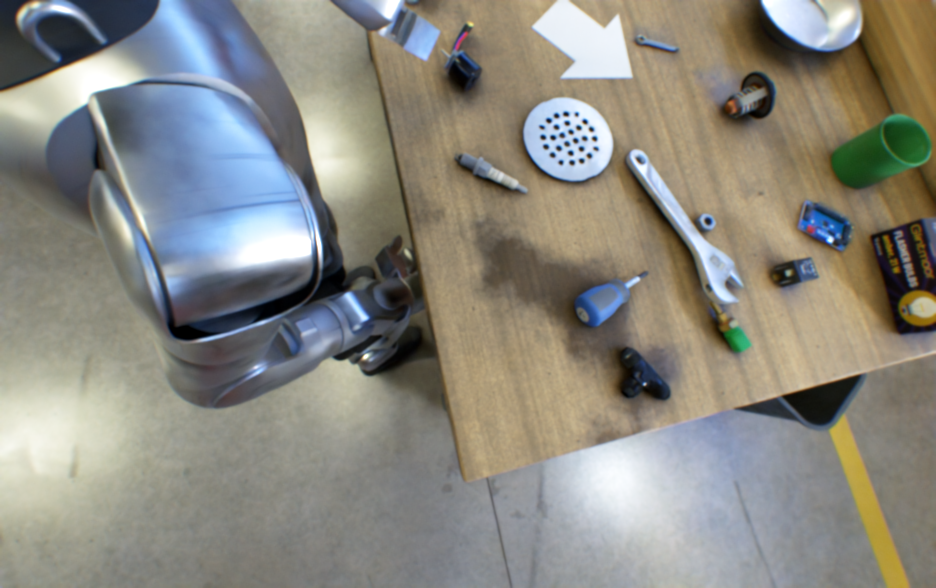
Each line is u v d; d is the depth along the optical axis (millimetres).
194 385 264
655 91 524
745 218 502
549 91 503
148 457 1113
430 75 485
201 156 165
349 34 1467
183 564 1073
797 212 514
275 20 1440
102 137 154
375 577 1125
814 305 490
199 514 1101
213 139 170
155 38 167
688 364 453
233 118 179
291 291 206
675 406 441
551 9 528
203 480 1119
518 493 1220
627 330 451
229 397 315
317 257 201
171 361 238
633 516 1250
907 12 535
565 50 517
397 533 1155
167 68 168
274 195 179
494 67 499
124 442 1113
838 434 1396
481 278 442
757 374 461
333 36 1457
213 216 162
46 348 1135
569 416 423
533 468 1241
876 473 1385
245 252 171
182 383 268
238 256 170
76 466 1087
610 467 1272
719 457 1324
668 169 502
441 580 1145
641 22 545
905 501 1378
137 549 1067
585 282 457
